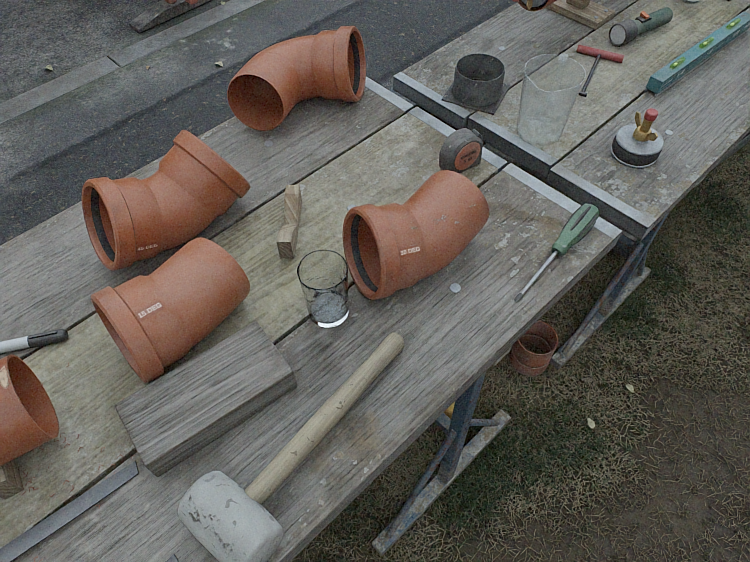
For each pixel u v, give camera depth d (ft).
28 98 7.875
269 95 3.579
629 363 5.286
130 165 7.048
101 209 2.785
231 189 2.781
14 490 2.174
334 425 2.259
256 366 2.335
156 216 2.602
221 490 1.985
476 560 4.351
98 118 7.608
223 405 2.237
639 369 5.233
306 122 3.478
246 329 2.441
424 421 2.337
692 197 6.491
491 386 5.182
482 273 2.772
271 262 2.841
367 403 2.386
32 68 8.328
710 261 5.982
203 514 1.934
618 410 5.036
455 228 2.554
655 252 6.033
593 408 4.993
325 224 2.983
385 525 4.515
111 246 2.803
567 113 4.087
